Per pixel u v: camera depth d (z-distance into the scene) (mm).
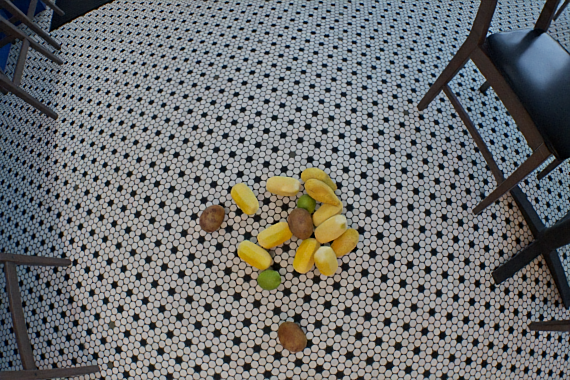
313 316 872
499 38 696
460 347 798
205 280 928
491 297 849
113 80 1282
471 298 855
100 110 1217
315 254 863
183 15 1434
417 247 935
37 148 1164
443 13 1386
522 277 862
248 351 839
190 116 1171
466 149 1064
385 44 1287
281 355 831
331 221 885
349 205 1002
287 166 1067
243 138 1119
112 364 823
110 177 1084
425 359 795
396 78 1205
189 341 854
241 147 1105
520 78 635
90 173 1096
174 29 1392
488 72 725
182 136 1136
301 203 949
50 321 874
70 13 1563
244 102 1183
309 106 1162
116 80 1280
